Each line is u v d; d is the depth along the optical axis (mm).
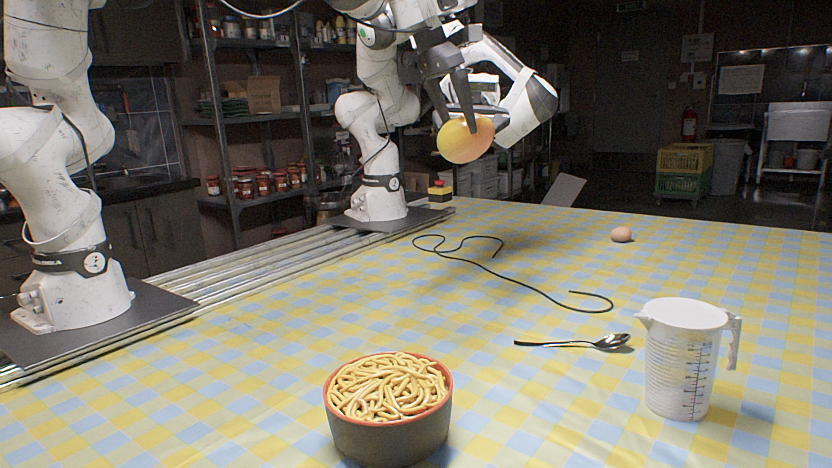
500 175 5166
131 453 640
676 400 640
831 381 715
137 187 2362
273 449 634
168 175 2703
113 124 2783
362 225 1540
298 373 805
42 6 783
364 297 1092
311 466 602
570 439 625
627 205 5287
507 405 698
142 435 674
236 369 827
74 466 622
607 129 7253
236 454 629
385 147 1538
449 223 1657
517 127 1135
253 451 632
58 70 826
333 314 1015
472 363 809
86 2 832
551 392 722
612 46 6943
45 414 731
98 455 639
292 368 821
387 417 569
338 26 3428
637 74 6838
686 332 608
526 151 5812
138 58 2533
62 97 874
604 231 1482
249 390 765
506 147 1181
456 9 772
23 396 780
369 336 916
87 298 928
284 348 888
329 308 1044
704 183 5089
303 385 771
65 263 900
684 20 6356
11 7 781
